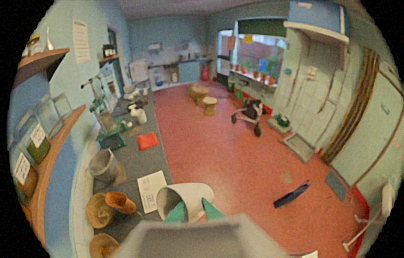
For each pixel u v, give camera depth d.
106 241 0.257
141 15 2.199
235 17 2.310
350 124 0.920
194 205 0.162
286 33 1.489
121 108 1.212
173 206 0.209
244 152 1.791
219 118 2.497
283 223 0.928
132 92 1.419
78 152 0.433
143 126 0.936
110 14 0.825
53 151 0.147
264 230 0.911
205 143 1.937
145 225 0.063
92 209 0.344
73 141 0.404
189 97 3.315
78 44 0.369
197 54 3.863
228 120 2.447
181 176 1.469
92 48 0.615
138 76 2.738
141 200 0.479
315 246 0.549
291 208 1.050
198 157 1.717
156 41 3.247
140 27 2.644
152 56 3.523
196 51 4.125
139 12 1.911
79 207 0.273
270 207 1.112
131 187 0.525
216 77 4.450
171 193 0.214
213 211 0.124
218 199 1.241
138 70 2.640
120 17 1.383
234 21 2.420
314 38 0.964
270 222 0.971
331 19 0.393
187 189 0.181
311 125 1.716
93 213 0.335
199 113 2.641
